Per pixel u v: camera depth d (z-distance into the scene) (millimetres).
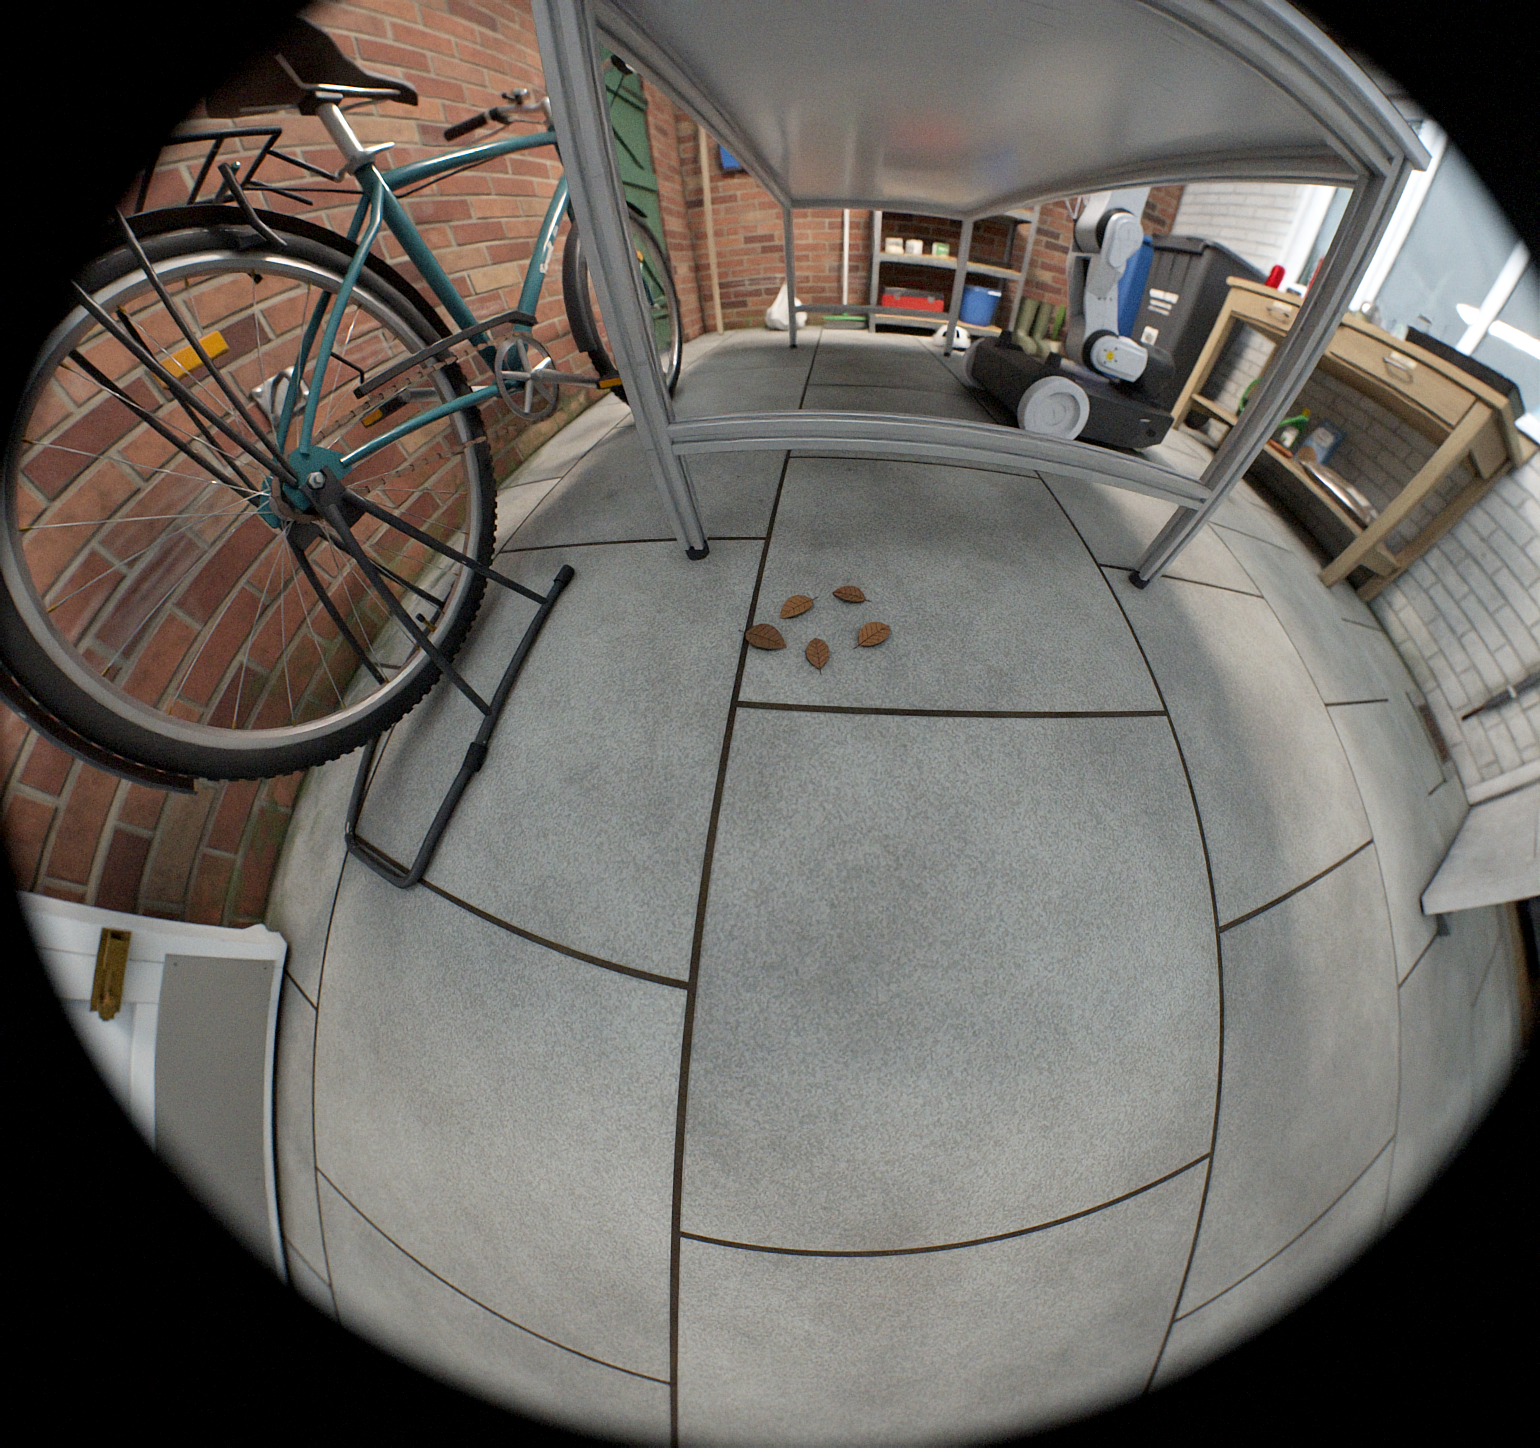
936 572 515
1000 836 311
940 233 1345
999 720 381
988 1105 161
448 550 319
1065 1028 194
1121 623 457
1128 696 388
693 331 1841
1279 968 149
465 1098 128
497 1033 185
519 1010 205
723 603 489
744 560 537
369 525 438
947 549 545
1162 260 754
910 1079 187
